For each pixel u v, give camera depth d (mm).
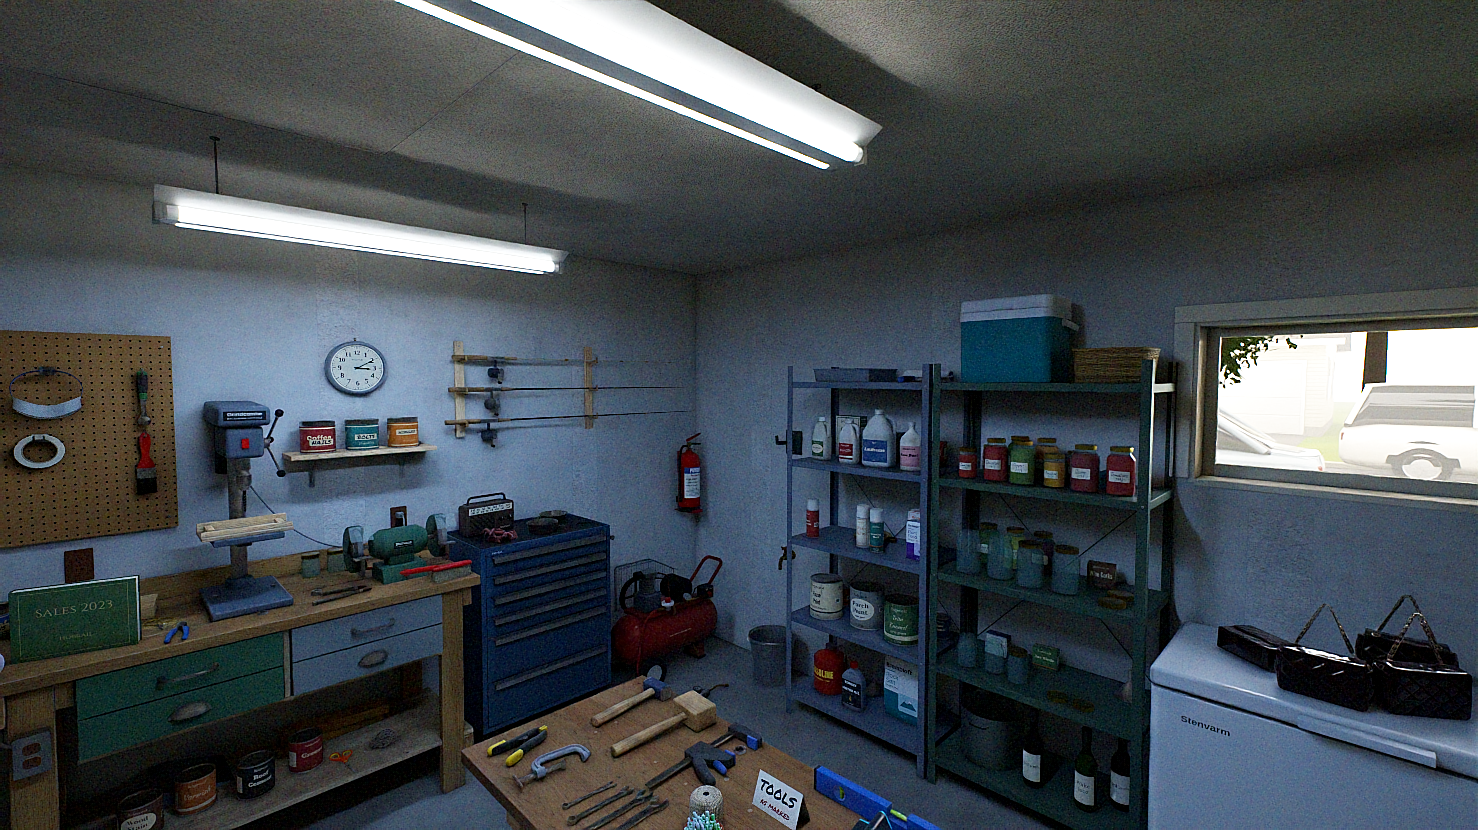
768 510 3883
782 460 3790
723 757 1625
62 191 2215
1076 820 2334
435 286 3089
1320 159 2053
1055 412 2701
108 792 2352
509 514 3237
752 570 3997
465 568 2695
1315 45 1354
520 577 2926
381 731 2637
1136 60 1409
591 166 2105
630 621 3580
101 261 2285
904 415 3205
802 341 3652
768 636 3784
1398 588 2014
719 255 3620
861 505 3072
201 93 1587
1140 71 1460
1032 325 2436
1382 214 2010
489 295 3279
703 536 4315
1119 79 1498
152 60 1426
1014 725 2616
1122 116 1708
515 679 2928
